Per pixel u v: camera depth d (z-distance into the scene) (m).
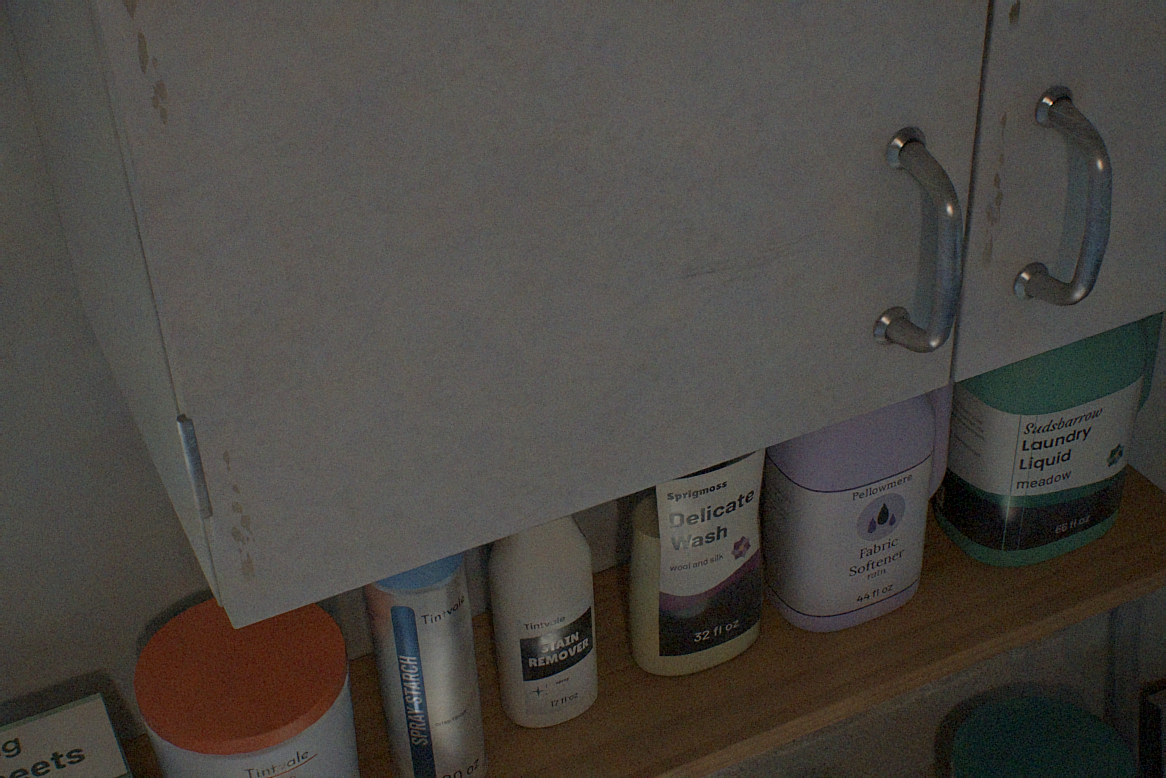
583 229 0.704
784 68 0.706
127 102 0.588
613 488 0.789
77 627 1.084
